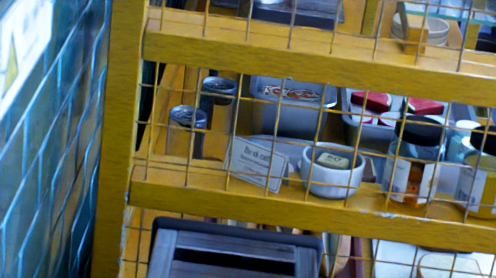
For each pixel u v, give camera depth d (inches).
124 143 53.29
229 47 50.98
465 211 54.23
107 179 54.15
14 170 39.66
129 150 53.43
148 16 52.39
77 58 50.51
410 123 54.24
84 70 53.14
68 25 46.79
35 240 45.96
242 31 52.35
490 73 51.55
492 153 53.37
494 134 54.38
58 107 47.11
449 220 54.57
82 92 53.48
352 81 51.44
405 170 53.91
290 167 77.05
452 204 56.11
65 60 47.23
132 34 50.91
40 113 43.18
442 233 54.66
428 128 53.98
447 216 54.91
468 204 54.03
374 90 51.59
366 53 51.77
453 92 51.47
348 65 51.12
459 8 49.97
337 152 56.78
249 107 86.90
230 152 53.37
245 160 55.45
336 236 66.93
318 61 51.09
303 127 80.65
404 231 54.70
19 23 36.27
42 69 42.43
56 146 48.00
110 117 52.73
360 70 51.20
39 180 45.18
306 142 79.71
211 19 53.15
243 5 94.55
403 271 66.79
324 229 54.83
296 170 78.00
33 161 43.04
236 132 82.46
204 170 55.92
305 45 51.66
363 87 51.55
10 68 35.87
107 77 51.87
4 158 37.62
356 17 110.20
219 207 54.55
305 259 50.59
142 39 51.09
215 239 51.14
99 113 60.88
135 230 67.92
